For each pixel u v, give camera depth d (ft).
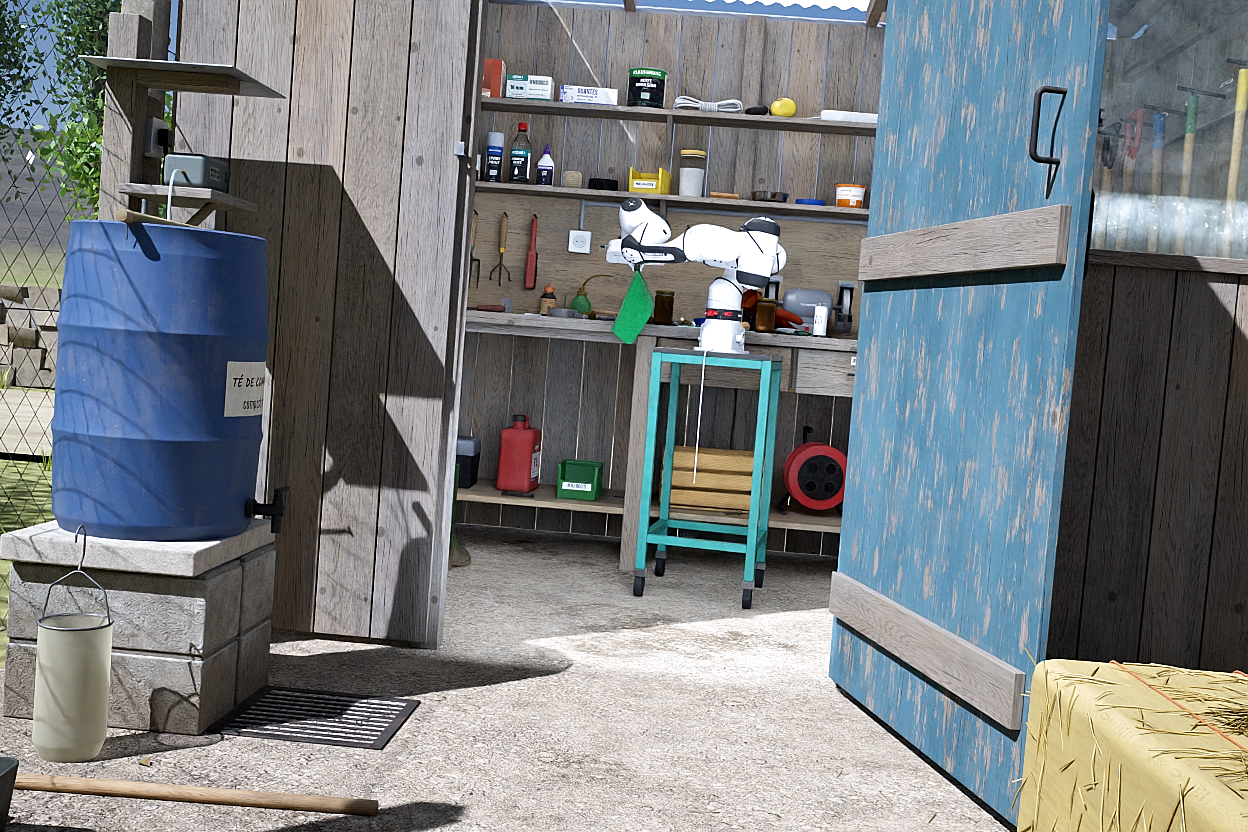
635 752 8.605
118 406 8.149
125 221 8.016
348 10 10.627
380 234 10.703
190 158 9.656
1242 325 10.276
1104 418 10.384
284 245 10.762
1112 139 15.394
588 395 17.469
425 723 8.875
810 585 15.387
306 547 10.879
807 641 12.357
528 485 16.094
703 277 17.041
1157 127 13.863
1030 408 7.580
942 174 9.020
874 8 16.310
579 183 16.669
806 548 17.376
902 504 9.318
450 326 10.762
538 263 17.178
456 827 7.070
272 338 10.808
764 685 10.599
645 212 13.798
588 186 16.713
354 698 9.308
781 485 17.356
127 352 8.131
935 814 7.868
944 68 9.108
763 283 13.111
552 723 9.104
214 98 10.739
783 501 16.420
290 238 10.755
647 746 8.753
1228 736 5.659
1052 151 7.528
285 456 10.852
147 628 8.212
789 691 10.472
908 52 9.777
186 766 7.681
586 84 17.261
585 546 16.962
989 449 8.052
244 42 10.699
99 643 7.606
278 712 8.824
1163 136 13.869
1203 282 10.279
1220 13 13.417
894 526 9.433
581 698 9.793
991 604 7.890
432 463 10.771
